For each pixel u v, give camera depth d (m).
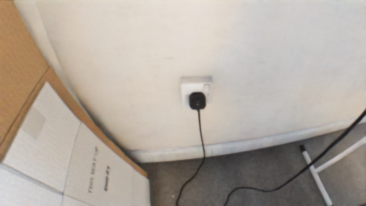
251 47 0.462
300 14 0.454
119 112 0.398
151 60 0.359
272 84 0.591
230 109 0.591
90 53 0.267
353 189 0.812
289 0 0.415
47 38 0.183
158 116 0.476
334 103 0.862
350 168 0.911
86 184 0.210
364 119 1.198
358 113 1.103
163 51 0.361
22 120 0.101
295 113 0.776
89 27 0.237
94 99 0.331
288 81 0.613
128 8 0.265
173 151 0.609
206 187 0.618
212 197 0.596
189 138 0.609
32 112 0.121
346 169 0.899
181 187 0.575
